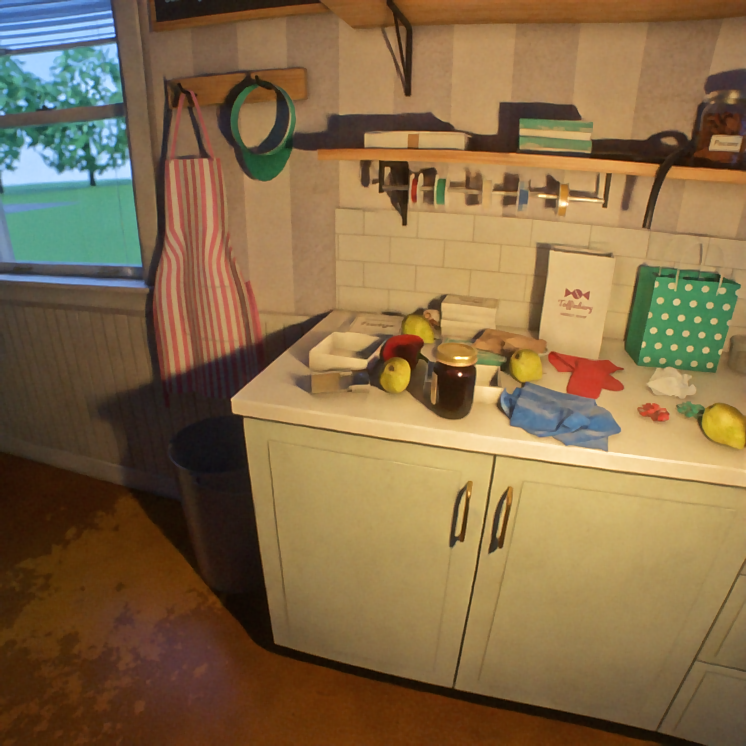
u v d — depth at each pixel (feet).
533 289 4.303
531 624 3.313
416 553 3.315
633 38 3.336
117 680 4.195
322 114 4.199
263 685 4.246
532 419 2.836
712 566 2.756
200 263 4.865
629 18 3.207
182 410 6.015
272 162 4.259
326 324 4.490
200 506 4.695
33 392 6.745
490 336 3.876
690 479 2.517
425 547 3.272
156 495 6.777
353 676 4.361
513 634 3.398
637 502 2.718
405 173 4.175
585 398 3.088
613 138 3.653
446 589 3.394
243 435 5.565
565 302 3.747
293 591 3.835
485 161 3.212
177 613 4.950
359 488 3.217
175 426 6.152
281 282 4.973
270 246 4.847
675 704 3.288
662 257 3.663
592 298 3.661
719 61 3.248
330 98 4.124
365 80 3.986
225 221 4.615
